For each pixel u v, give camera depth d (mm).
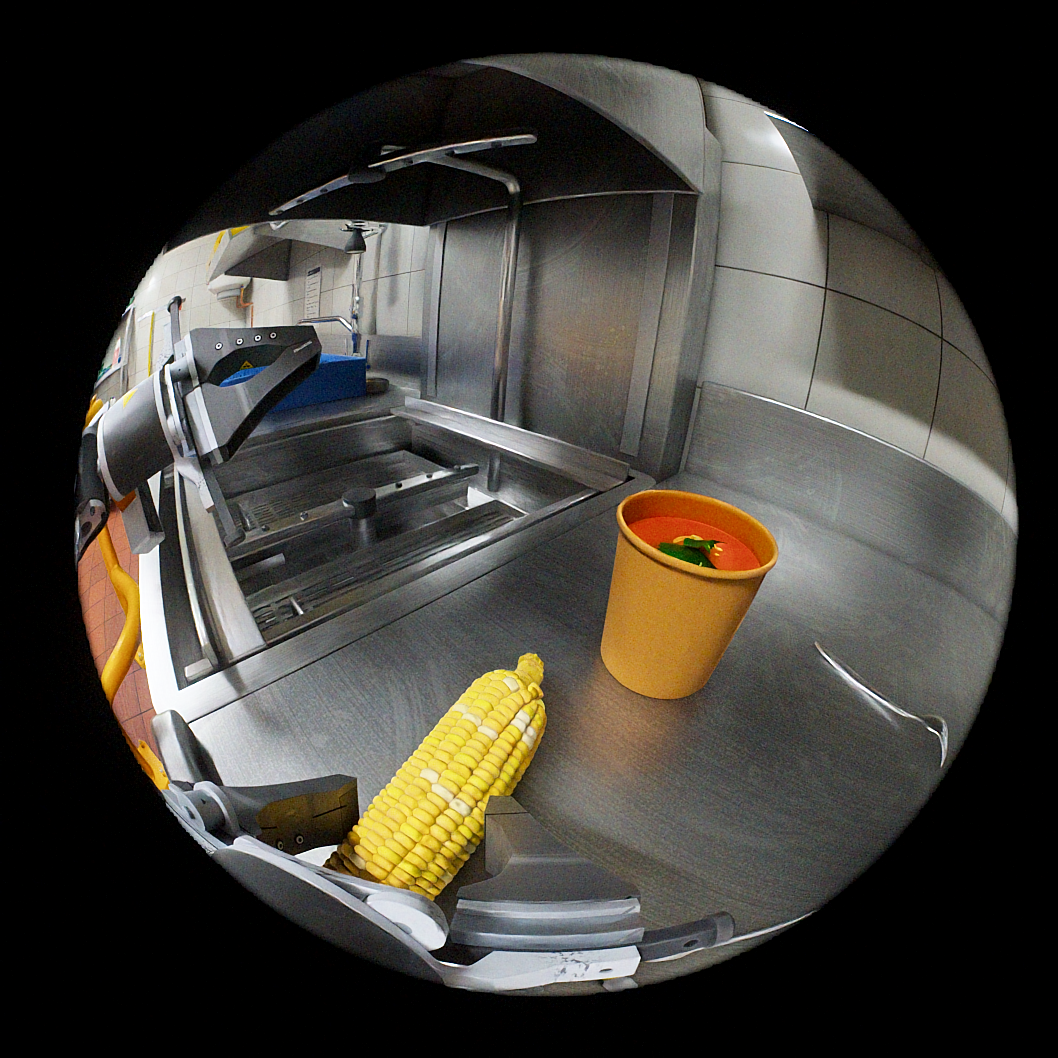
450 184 624
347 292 1201
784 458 520
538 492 712
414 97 459
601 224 499
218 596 257
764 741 201
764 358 510
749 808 161
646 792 175
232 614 244
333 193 519
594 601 317
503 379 678
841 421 463
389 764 174
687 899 117
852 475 457
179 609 310
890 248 296
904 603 336
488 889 66
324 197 511
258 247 1233
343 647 244
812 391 478
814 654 270
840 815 142
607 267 523
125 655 579
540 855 86
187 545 276
